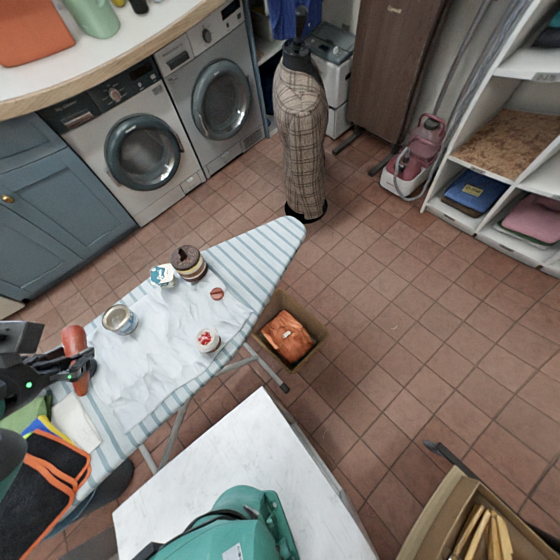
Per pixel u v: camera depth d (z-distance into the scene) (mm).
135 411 776
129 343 861
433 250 1883
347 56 1923
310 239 2030
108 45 1553
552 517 1342
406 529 1336
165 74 1737
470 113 1438
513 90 1627
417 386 1555
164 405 774
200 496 685
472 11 1650
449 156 1614
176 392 785
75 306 2020
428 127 1814
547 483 1375
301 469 682
